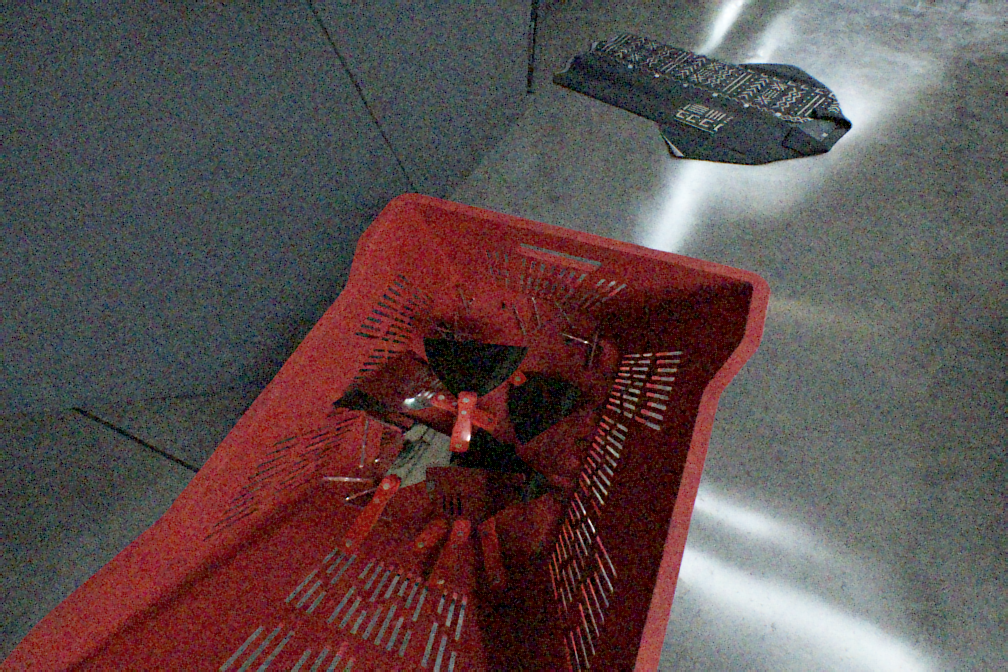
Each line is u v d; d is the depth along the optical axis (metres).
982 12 0.680
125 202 0.156
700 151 0.521
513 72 0.435
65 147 0.131
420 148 0.342
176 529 0.173
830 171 0.502
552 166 0.520
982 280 0.417
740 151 0.520
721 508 0.319
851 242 0.446
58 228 0.141
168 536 0.170
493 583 0.274
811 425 0.349
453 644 0.230
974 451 0.335
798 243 0.448
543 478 0.300
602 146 0.537
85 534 0.322
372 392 0.287
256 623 0.204
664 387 0.370
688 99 0.572
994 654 0.271
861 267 0.429
